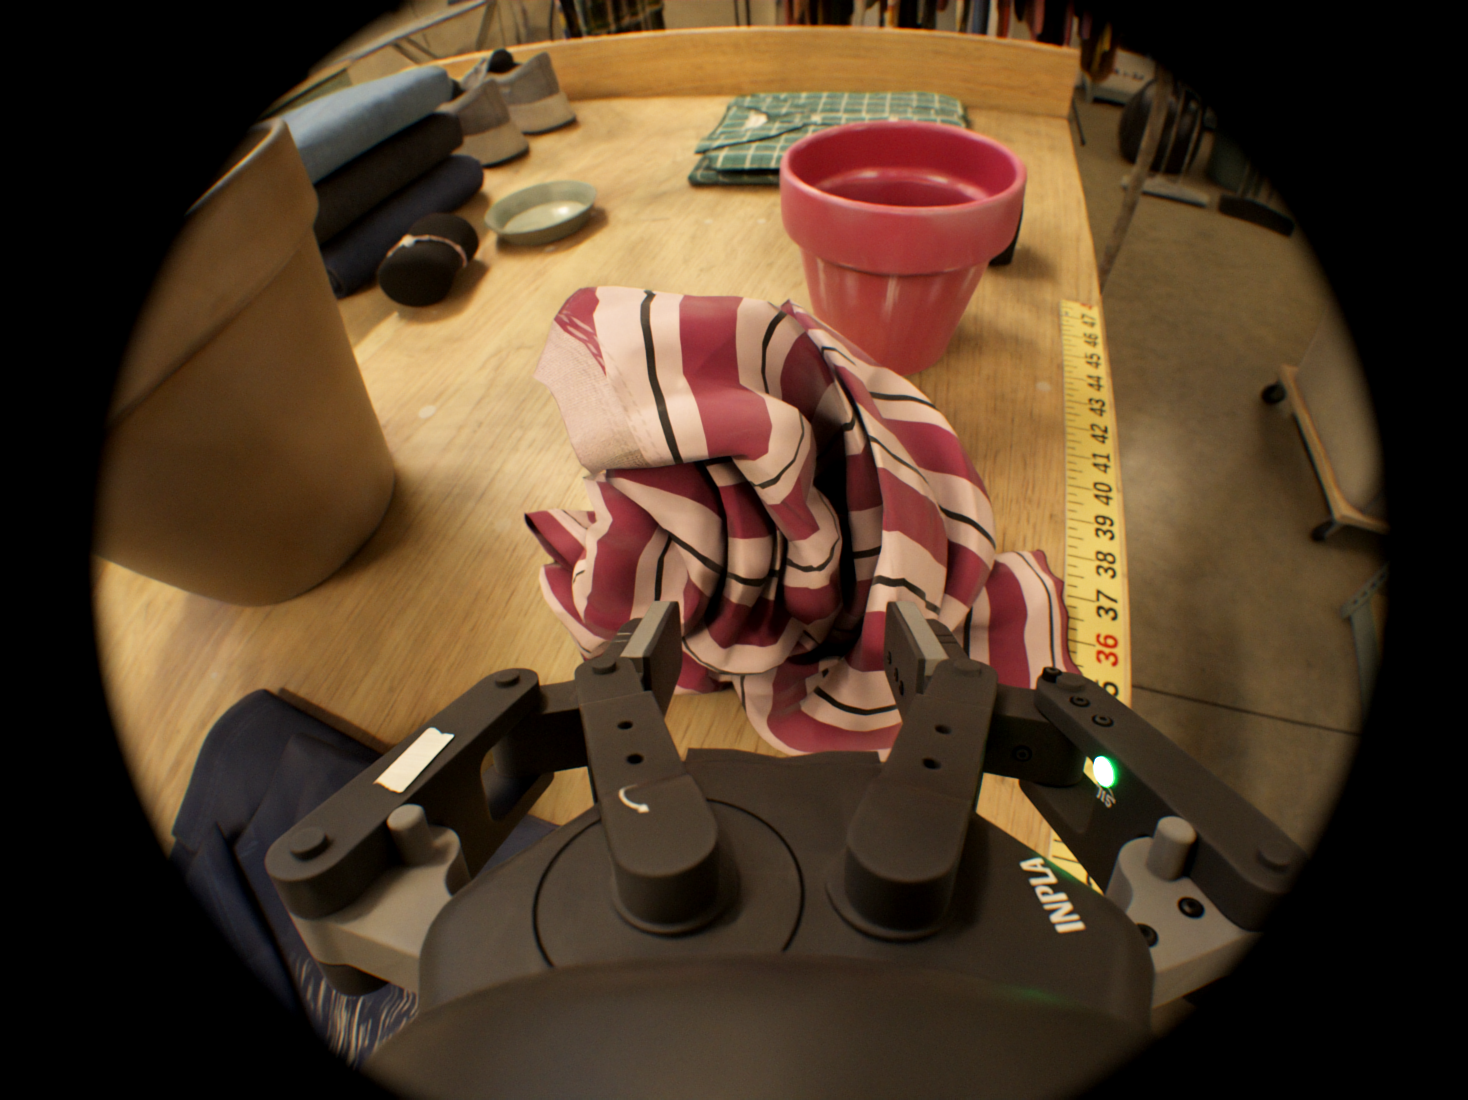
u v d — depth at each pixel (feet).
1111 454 1.070
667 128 2.318
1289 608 3.792
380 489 1.098
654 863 0.189
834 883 0.207
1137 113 7.652
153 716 0.913
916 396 0.721
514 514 1.114
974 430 1.140
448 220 1.603
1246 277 6.286
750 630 0.650
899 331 1.106
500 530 1.094
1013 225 0.948
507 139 2.213
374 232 1.697
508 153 2.241
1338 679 3.427
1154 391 5.178
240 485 0.773
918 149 1.133
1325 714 3.309
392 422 1.318
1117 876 0.231
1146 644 3.774
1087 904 0.190
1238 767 3.231
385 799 0.252
